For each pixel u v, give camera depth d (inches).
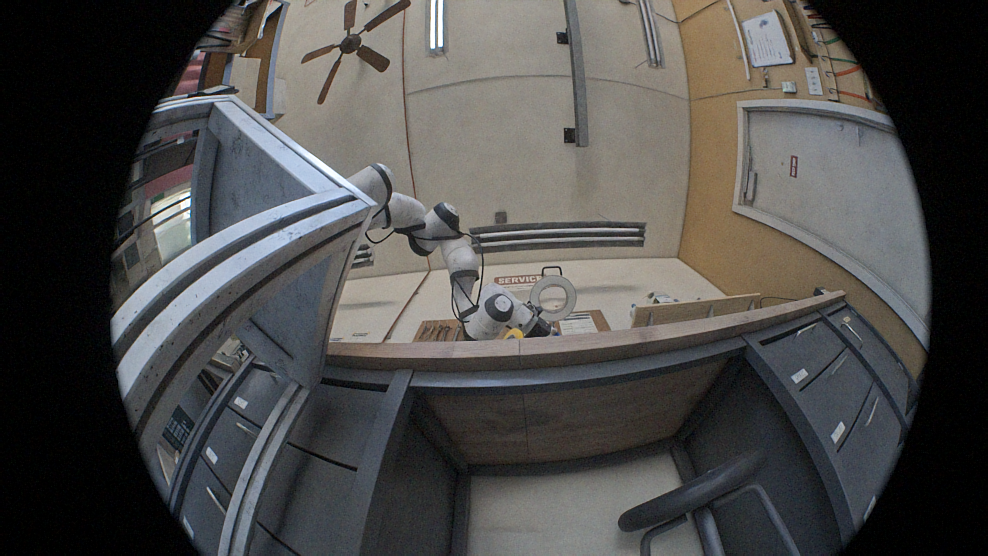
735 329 16.02
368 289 82.24
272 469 5.88
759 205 43.20
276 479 6.72
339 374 15.72
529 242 58.71
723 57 28.39
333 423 12.18
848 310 14.05
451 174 73.70
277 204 6.39
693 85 49.31
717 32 22.60
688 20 29.01
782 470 7.74
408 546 9.99
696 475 20.26
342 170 67.56
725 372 18.14
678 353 16.02
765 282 44.33
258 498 3.54
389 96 55.50
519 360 16.16
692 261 81.17
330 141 60.19
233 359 14.19
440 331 56.16
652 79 53.39
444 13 31.95
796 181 26.73
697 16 23.92
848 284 15.14
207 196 4.33
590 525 19.81
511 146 69.68
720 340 16.35
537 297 37.58
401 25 38.59
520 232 57.37
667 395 20.14
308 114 50.96
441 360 15.99
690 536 14.17
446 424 20.90
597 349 15.87
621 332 16.95
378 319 63.56
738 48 20.37
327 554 4.12
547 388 15.47
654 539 15.79
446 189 76.37
